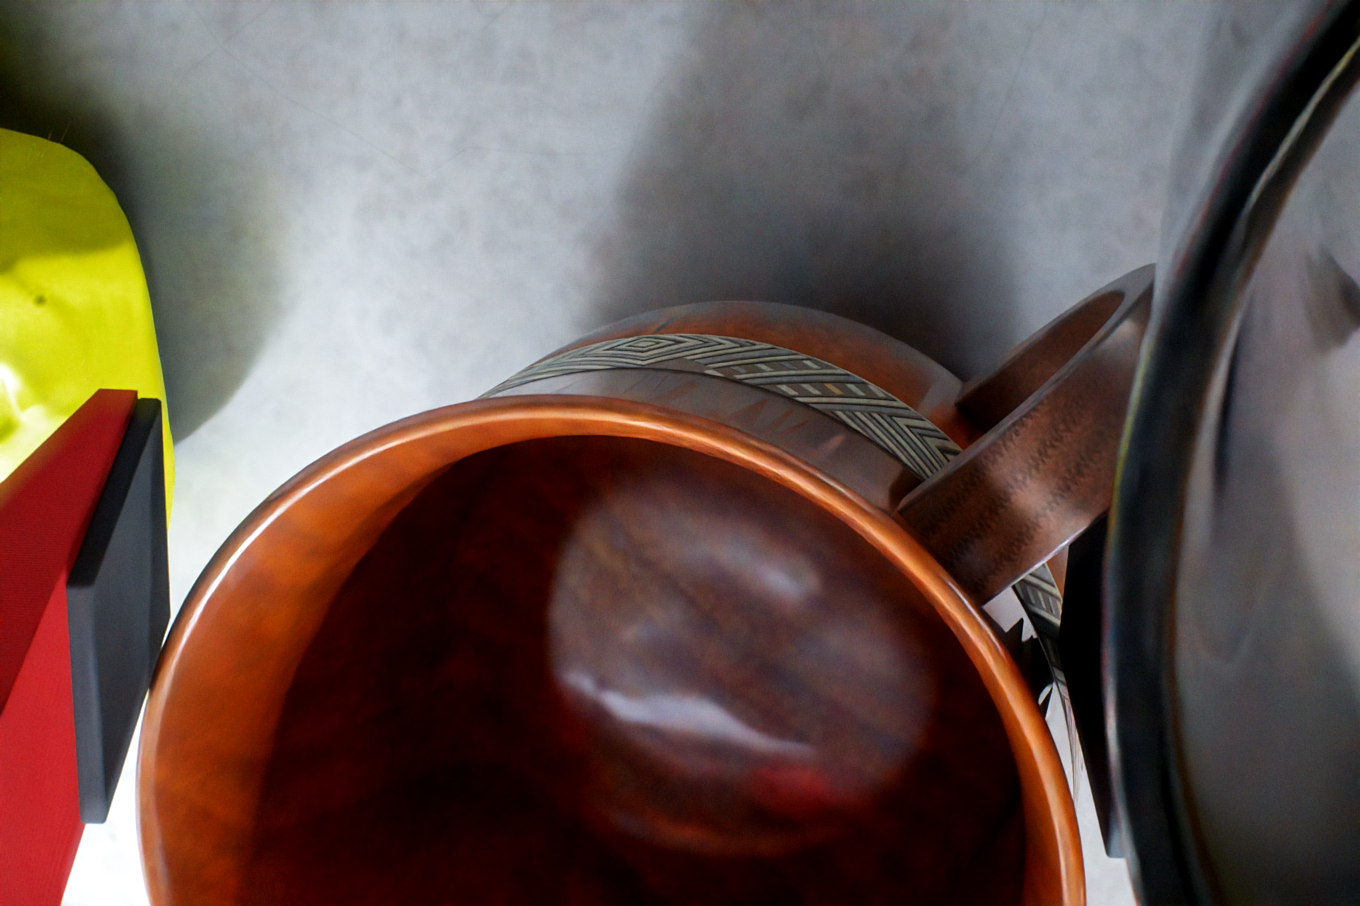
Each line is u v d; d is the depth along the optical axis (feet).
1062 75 0.921
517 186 0.980
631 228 0.974
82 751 0.714
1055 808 0.721
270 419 1.029
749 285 0.969
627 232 0.975
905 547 0.713
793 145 0.951
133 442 0.762
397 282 1.002
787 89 0.946
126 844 1.096
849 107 0.943
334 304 1.010
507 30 0.966
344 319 1.011
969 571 0.745
